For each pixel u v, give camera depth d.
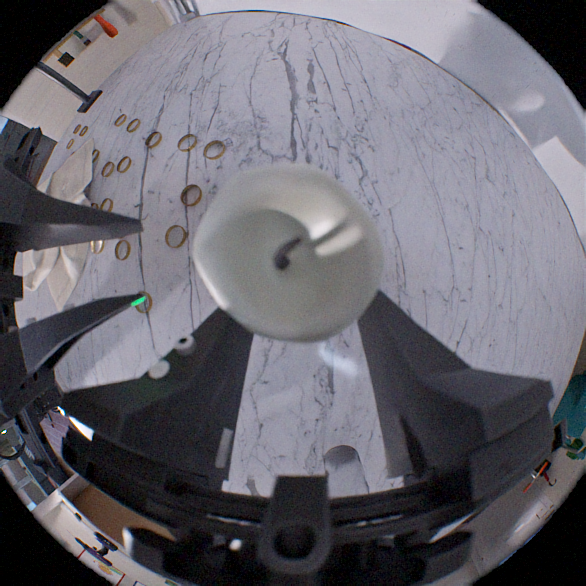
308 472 0.215
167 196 0.210
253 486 0.219
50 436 1.237
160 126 0.208
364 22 0.162
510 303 0.197
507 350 0.199
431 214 0.199
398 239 0.202
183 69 0.203
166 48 0.201
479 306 0.200
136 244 0.214
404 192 0.200
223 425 0.067
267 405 0.213
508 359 0.199
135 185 0.211
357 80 0.195
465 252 0.199
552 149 0.120
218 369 0.065
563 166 0.117
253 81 0.201
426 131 0.194
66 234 0.056
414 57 0.185
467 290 0.200
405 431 0.051
